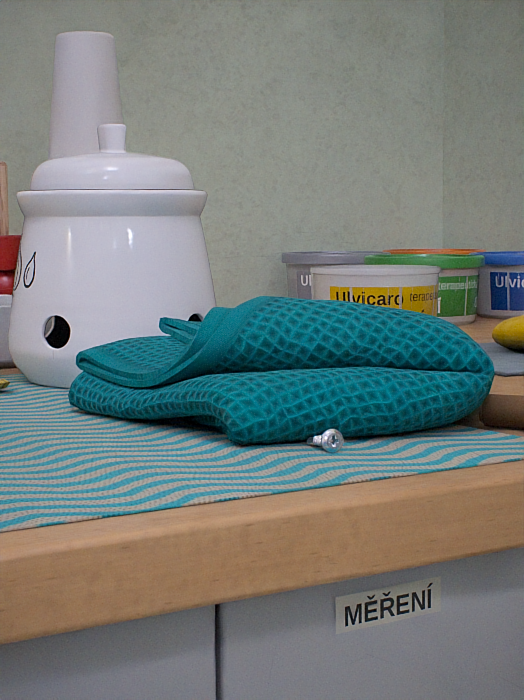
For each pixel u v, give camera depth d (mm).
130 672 463
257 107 1317
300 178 1351
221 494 464
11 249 1096
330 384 558
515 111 1352
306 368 585
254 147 1319
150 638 466
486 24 1379
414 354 581
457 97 1422
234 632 485
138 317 728
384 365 585
